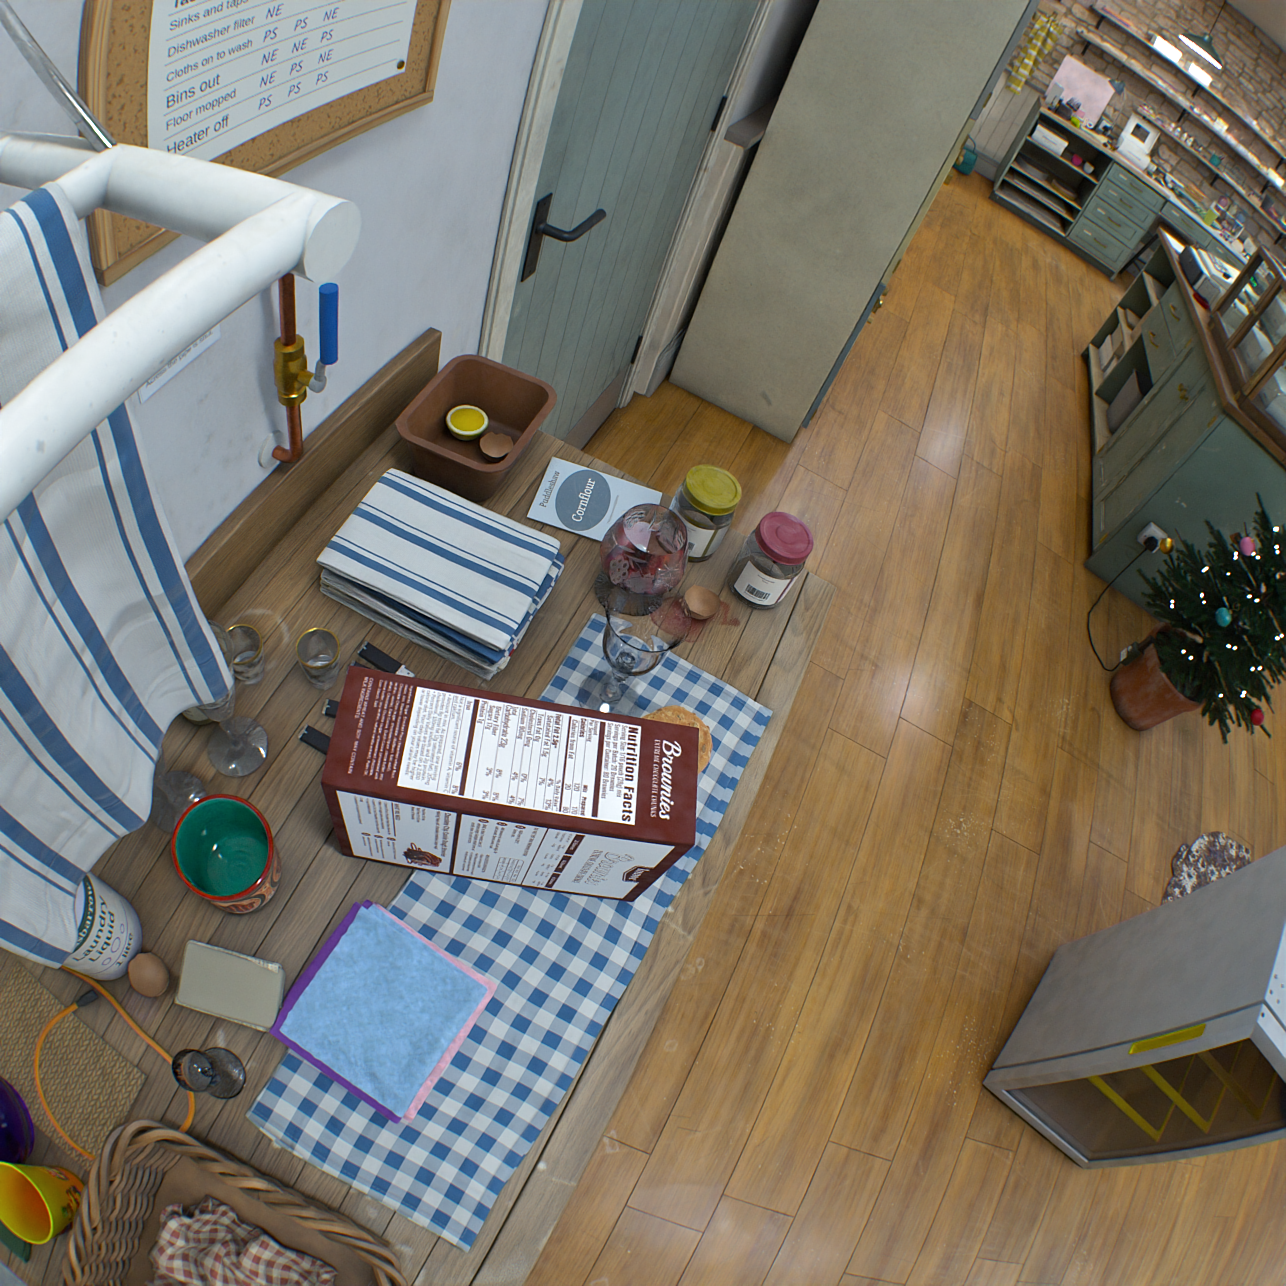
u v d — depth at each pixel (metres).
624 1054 0.692
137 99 0.328
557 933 0.735
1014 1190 1.486
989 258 3.927
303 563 0.864
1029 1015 1.690
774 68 1.747
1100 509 2.661
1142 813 2.166
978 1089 1.617
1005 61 1.330
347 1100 0.603
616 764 0.621
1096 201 4.131
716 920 1.703
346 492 0.927
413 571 0.818
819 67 1.554
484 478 0.911
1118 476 2.604
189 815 0.612
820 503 2.432
